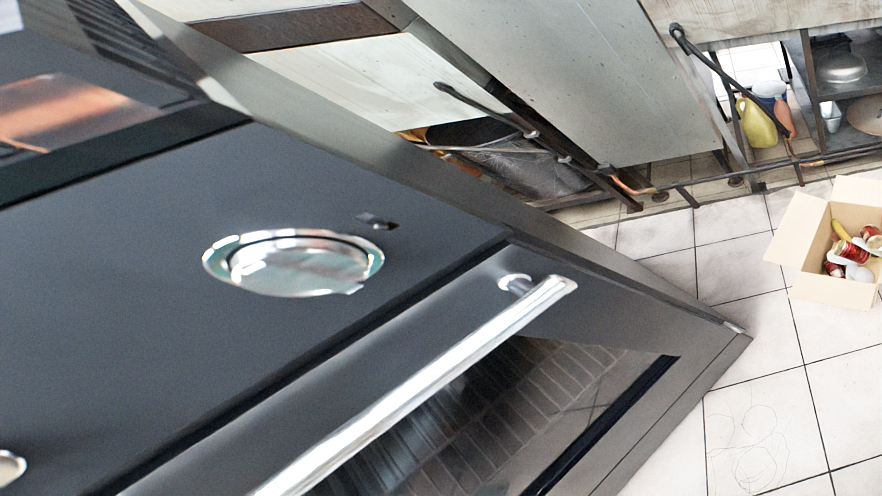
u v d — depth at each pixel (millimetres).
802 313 1007
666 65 824
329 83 659
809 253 845
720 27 727
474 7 630
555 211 1306
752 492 753
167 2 516
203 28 548
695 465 787
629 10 699
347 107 705
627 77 826
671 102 920
